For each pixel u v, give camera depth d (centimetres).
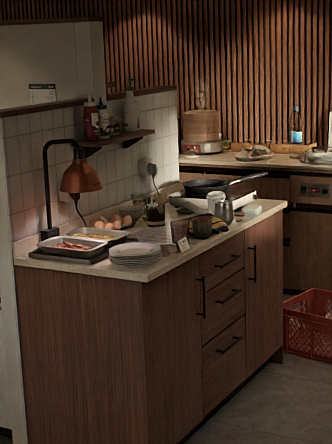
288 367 423.2
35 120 324.5
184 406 330.5
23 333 325.2
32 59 370.0
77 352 313.7
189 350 330.2
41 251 322.0
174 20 600.8
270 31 568.7
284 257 531.5
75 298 308.3
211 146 565.2
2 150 309.7
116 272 296.4
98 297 302.9
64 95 365.8
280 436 351.9
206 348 344.3
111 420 313.0
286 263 531.8
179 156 564.1
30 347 325.1
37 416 331.6
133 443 310.2
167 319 311.4
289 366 424.4
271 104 580.2
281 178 520.3
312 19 552.6
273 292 407.4
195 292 330.6
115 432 313.3
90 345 309.8
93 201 365.2
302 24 555.0
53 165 337.2
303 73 562.2
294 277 531.2
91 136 344.0
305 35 557.3
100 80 362.0
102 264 305.2
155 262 299.2
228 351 364.8
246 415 372.1
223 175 539.9
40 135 328.1
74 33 356.0
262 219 380.2
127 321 298.8
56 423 327.3
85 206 360.0
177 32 603.3
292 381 406.3
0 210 316.8
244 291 375.0
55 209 341.0
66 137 343.5
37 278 315.3
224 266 343.7
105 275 299.1
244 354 381.3
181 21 598.4
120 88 637.0
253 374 411.6
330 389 395.8
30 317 321.5
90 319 307.1
